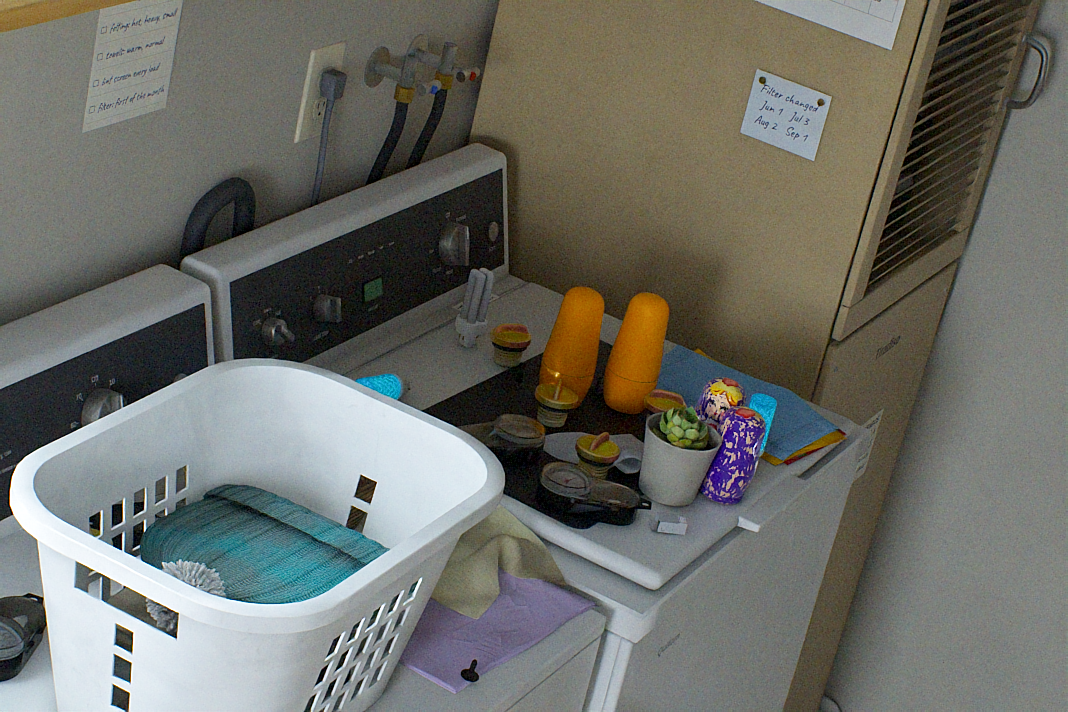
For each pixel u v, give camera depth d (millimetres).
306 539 2327
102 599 2279
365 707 2331
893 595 3938
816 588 3265
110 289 2676
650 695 2772
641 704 2754
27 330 2542
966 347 3764
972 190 3583
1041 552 3792
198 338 2735
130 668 2312
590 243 3404
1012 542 3811
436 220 3195
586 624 2578
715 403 2864
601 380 3030
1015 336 3720
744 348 3328
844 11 3127
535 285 3311
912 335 3602
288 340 2877
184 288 2720
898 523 3900
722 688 3036
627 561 2671
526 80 3386
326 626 2096
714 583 2827
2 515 2474
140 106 2730
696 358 3171
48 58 2548
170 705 2091
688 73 3261
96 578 2262
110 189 2743
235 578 2220
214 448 2397
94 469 2221
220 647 2040
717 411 2866
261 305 2862
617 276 3396
